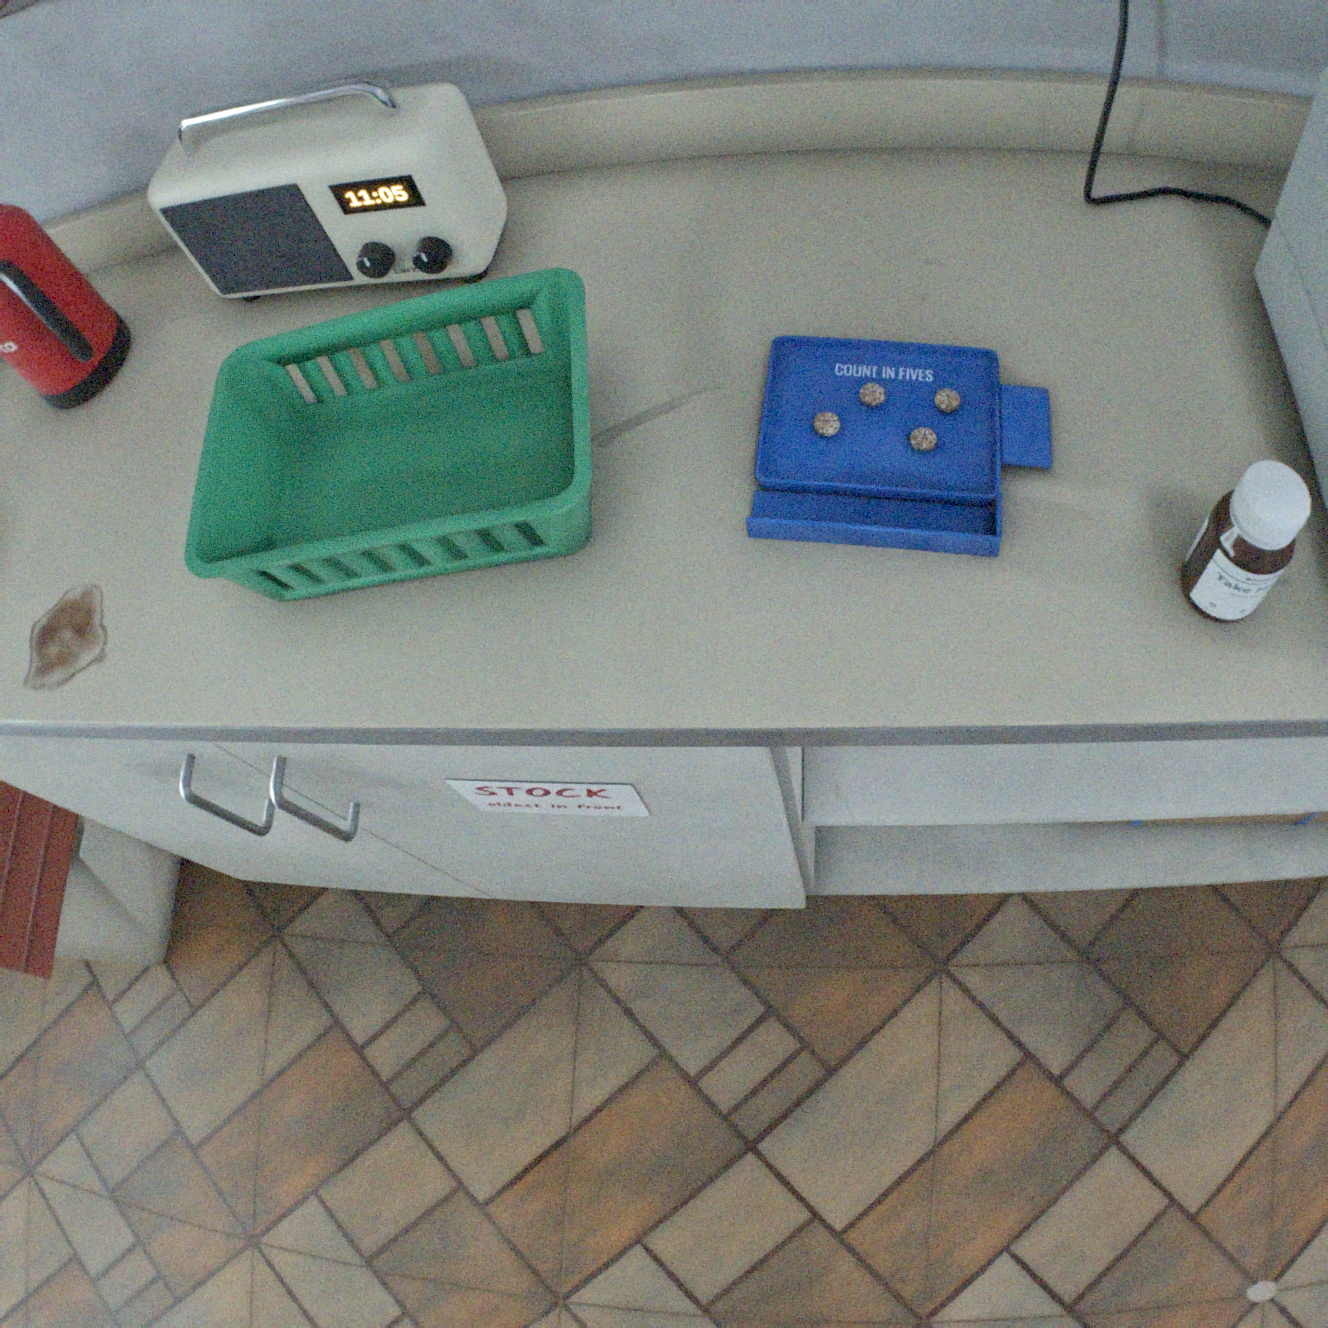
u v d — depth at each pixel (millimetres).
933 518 597
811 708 572
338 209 653
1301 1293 1056
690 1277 1249
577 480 552
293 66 685
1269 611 539
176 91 696
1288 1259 1081
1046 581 573
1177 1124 1196
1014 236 669
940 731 558
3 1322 1352
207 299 801
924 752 967
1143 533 571
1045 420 595
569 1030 1408
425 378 682
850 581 595
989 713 552
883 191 704
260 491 665
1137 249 648
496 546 644
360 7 635
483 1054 1416
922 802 950
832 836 1344
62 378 751
